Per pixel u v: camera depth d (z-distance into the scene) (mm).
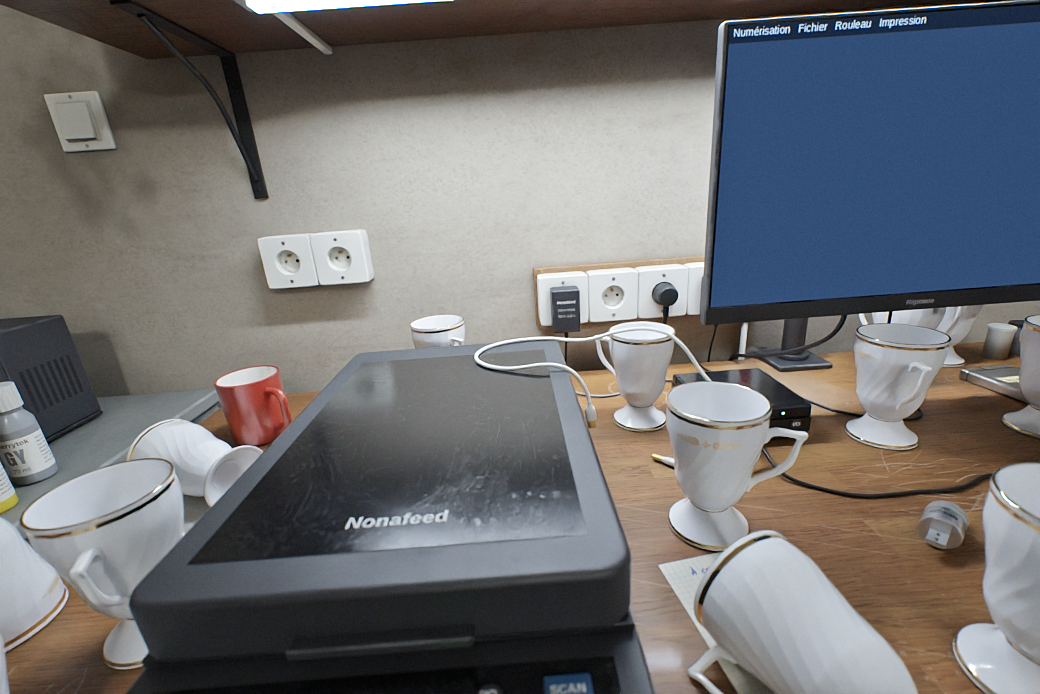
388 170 749
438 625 252
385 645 244
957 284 570
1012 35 482
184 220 764
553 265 807
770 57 482
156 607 244
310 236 744
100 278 791
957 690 287
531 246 795
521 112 727
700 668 301
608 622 256
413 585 246
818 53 483
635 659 248
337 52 693
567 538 270
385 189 758
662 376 598
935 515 391
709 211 539
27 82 693
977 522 419
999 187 533
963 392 657
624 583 253
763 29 474
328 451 385
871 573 374
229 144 729
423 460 361
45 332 659
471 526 285
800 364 769
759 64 484
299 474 354
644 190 770
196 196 753
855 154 516
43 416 648
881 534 414
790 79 490
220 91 705
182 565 271
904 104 501
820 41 479
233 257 786
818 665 246
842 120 505
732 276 558
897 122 507
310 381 865
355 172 748
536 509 296
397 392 494
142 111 711
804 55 483
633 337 646
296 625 249
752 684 299
